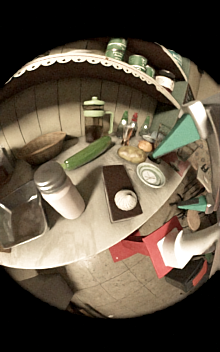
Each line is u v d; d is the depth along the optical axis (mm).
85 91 207
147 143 321
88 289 284
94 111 219
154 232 241
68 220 132
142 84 177
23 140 196
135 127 505
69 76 111
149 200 182
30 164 200
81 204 132
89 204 161
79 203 123
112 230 132
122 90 261
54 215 131
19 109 96
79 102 237
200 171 686
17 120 120
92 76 146
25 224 95
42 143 258
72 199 100
